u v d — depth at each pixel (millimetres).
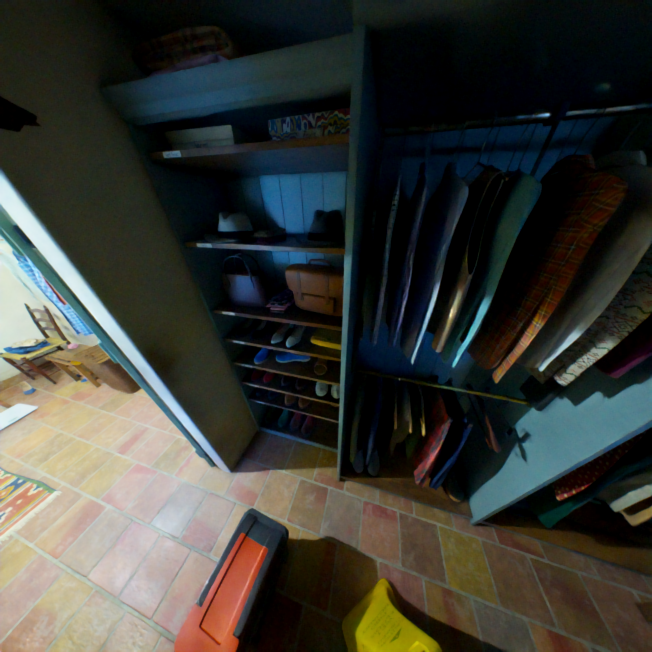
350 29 635
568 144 655
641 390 566
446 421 954
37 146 493
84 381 2271
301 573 1069
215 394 1213
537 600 995
